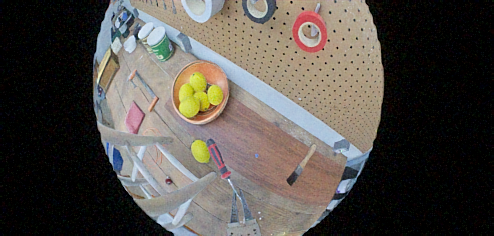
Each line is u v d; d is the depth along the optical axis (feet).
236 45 1.279
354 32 0.437
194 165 1.499
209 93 1.634
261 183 1.415
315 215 0.962
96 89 3.496
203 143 1.485
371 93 0.504
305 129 1.810
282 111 1.853
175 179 1.363
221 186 1.392
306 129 1.789
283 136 1.716
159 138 1.243
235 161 1.555
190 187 0.769
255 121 1.813
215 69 1.913
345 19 0.444
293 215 1.103
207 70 1.969
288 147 1.640
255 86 1.811
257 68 1.351
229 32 1.191
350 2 0.340
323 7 0.511
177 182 1.346
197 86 1.749
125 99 1.824
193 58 2.284
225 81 1.814
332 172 1.361
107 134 0.361
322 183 1.304
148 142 0.977
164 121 1.742
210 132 1.718
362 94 0.611
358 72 0.561
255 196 1.333
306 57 0.851
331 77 0.795
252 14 0.674
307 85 1.045
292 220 1.047
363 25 0.340
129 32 2.743
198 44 1.950
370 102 0.546
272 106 1.936
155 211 0.257
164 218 0.899
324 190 1.223
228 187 1.390
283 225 1.018
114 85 1.934
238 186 1.402
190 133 1.691
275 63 1.123
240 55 1.365
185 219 0.863
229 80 2.104
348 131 1.000
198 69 1.948
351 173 1.408
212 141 1.069
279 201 1.272
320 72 0.847
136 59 2.273
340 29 0.513
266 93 1.764
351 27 0.438
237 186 1.404
